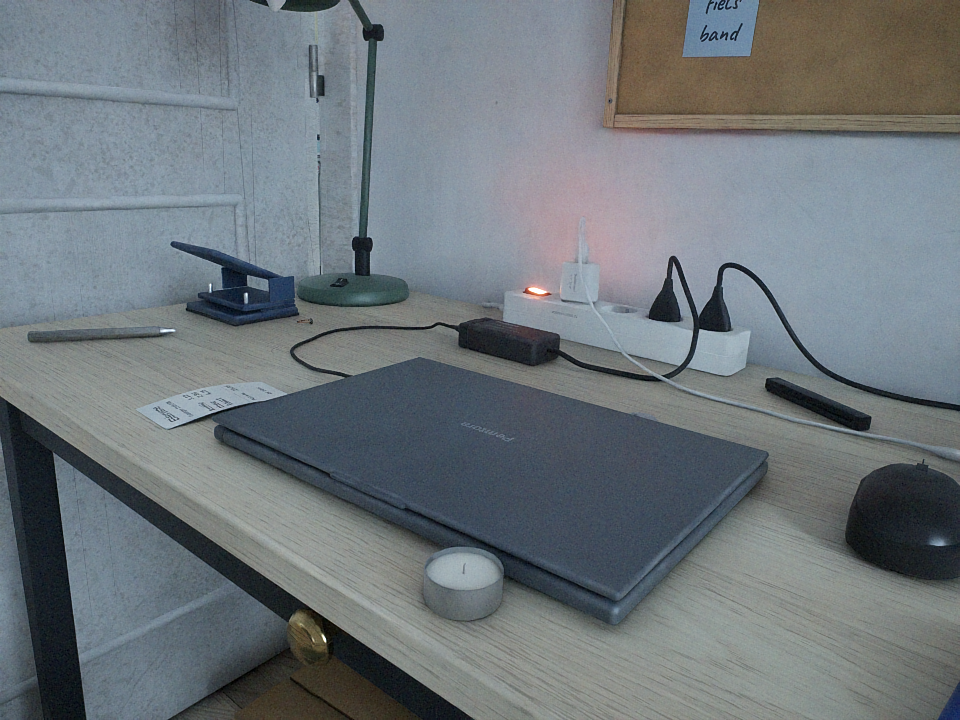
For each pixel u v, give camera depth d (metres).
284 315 0.882
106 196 0.959
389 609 0.334
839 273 0.733
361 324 0.867
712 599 0.352
